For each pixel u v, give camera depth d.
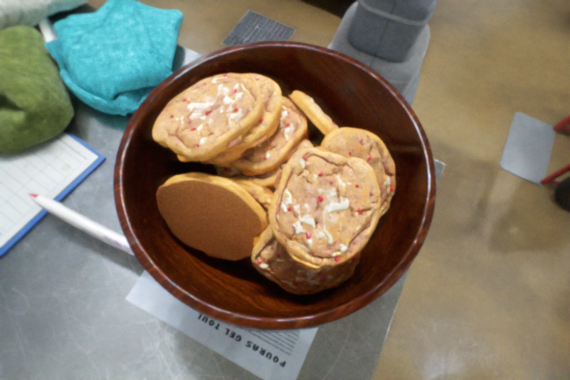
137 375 0.342
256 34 1.785
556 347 1.226
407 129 0.318
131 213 0.266
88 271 0.380
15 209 0.399
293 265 0.316
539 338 1.235
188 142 0.271
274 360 0.355
